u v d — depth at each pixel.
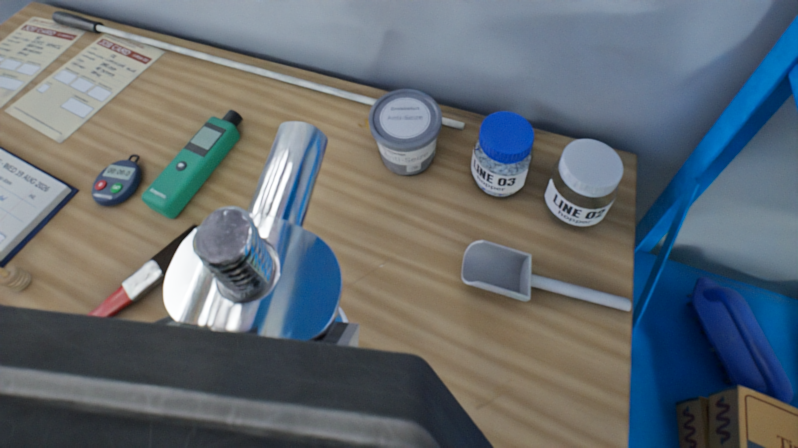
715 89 0.490
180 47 0.772
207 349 0.078
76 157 0.648
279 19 0.696
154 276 0.508
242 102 0.693
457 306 0.473
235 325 0.111
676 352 0.628
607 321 0.452
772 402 0.476
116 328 0.084
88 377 0.067
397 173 0.582
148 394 0.065
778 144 0.510
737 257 0.684
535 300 0.471
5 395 0.065
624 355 0.432
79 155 0.650
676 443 0.564
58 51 0.812
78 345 0.076
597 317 0.455
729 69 0.467
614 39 0.494
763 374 0.541
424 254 0.513
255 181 0.596
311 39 0.701
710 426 0.516
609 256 0.494
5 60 0.808
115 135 0.670
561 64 0.547
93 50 0.806
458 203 0.551
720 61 0.464
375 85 0.723
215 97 0.705
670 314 0.660
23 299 0.516
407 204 0.556
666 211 0.579
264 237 0.124
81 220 0.579
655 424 0.578
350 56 0.694
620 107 0.560
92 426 0.060
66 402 0.064
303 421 0.062
